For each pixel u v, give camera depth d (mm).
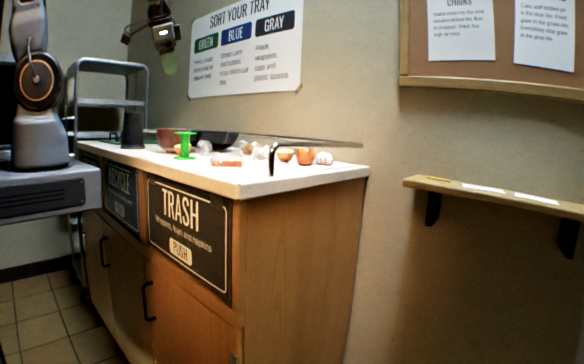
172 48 687
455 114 802
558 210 509
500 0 656
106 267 1235
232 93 1436
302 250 754
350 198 934
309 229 766
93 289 1504
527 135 666
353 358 1098
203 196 645
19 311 1457
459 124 797
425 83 834
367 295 1045
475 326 788
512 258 712
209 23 1527
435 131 849
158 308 866
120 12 2201
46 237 1972
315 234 793
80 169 551
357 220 1002
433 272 880
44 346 1258
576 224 504
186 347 770
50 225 1994
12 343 1189
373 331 1035
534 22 601
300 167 833
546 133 628
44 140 497
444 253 854
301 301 786
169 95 1852
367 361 1057
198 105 1637
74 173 532
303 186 702
